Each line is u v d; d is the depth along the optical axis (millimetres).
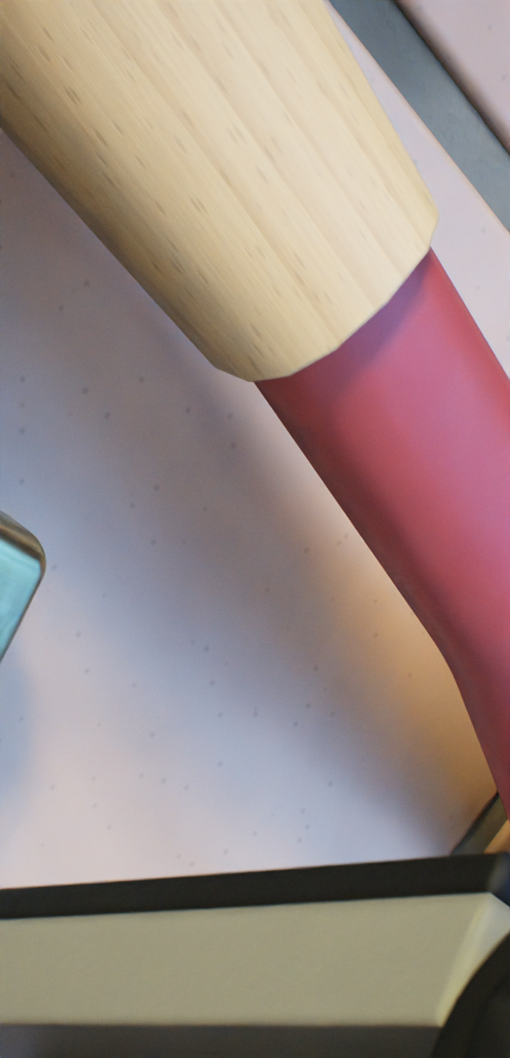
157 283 199
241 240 194
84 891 112
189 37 186
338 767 267
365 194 199
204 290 197
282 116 192
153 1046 104
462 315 214
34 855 246
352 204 198
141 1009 103
